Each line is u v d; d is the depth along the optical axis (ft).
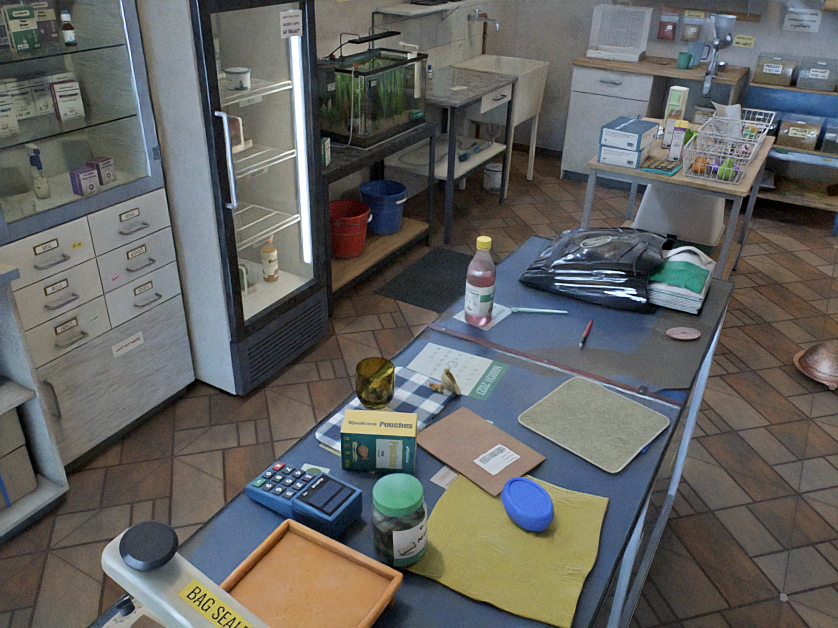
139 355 8.603
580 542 3.776
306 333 10.399
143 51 7.747
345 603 3.264
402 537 3.454
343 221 12.085
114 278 7.971
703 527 7.974
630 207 14.172
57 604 6.855
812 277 13.575
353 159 11.112
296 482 3.936
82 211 7.387
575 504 4.010
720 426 9.548
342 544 3.502
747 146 11.416
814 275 13.654
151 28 7.551
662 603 7.084
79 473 8.386
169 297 8.773
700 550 7.686
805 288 13.166
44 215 7.031
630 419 4.686
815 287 13.215
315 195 9.698
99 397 8.244
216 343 9.299
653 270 6.091
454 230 14.972
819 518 8.160
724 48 15.520
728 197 10.208
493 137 17.765
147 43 7.669
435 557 3.660
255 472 8.488
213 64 7.507
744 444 9.243
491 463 4.259
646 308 5.922
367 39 11.661
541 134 19.440
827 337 11.662
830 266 14.027
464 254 13.923
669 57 17.074
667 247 6.747
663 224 12.740
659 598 7.134
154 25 7.512
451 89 13.705
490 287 5.524
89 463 8.536
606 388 4.991
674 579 7.342
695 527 7.969
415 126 12.746
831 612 7.072
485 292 5.524
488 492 4.056
